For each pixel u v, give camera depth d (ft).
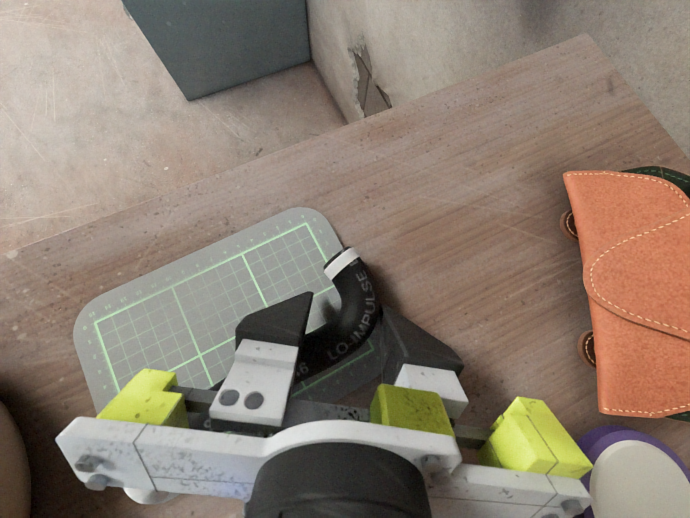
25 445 0.475
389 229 0.597
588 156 0.666
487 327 0.561
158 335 0.514
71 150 3.346
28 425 0.481
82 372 0.504
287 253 0.561
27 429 0.480
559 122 0.684
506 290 0.581
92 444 0.224
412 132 0.656
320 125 3.606
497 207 0.623
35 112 3.431
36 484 0.463
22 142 3.334
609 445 0.487
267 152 3.477
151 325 0.517
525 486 0.254
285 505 0.186
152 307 0.524
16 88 3.490
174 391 0.303
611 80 0.722
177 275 0.540
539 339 0.561
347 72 2.937
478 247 0.599
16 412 0.485
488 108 0.682
